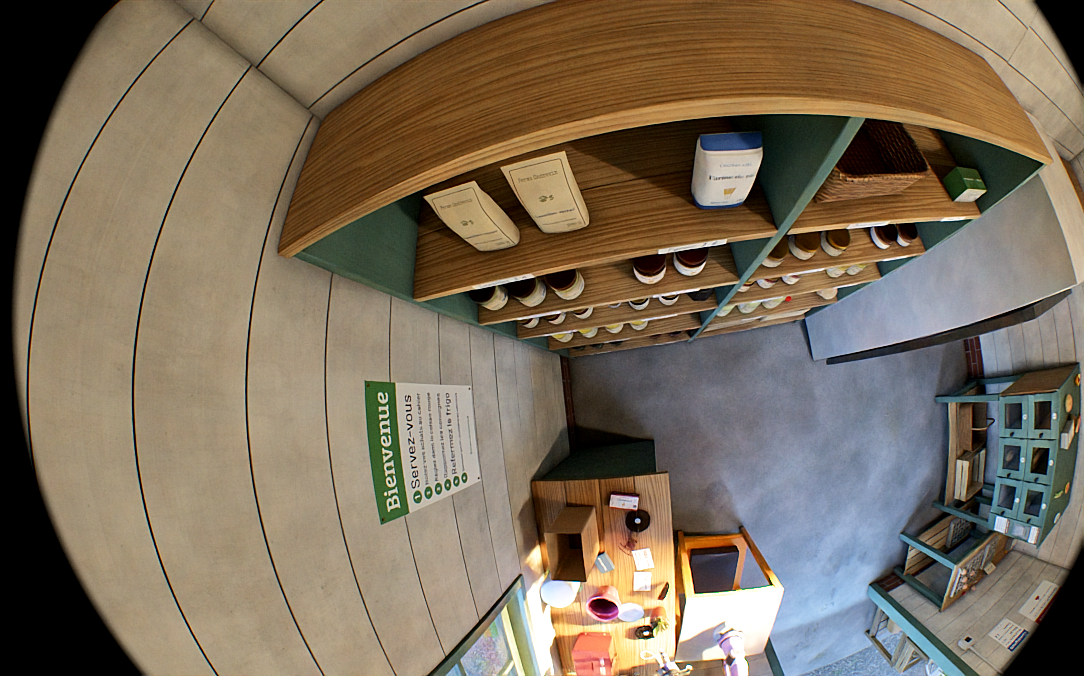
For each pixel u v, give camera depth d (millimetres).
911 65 170
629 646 917
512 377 1254
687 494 1811
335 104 420
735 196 483
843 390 1665
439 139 293
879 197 444
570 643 978
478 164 292
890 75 179
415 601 457
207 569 119
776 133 395
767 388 1829
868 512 1374
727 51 235
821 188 449
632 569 1027
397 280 611
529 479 1211
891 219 430
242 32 170
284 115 348
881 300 995
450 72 330
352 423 485
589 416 2084
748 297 1043
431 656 402
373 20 287
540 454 1386
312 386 416
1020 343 642
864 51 194
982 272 396
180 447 159
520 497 1094
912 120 180
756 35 232
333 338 481
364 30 298
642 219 564
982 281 401
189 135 169
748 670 940
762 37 230
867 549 1279
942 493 1121
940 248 582
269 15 177
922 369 1463
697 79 234
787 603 1366
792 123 338
